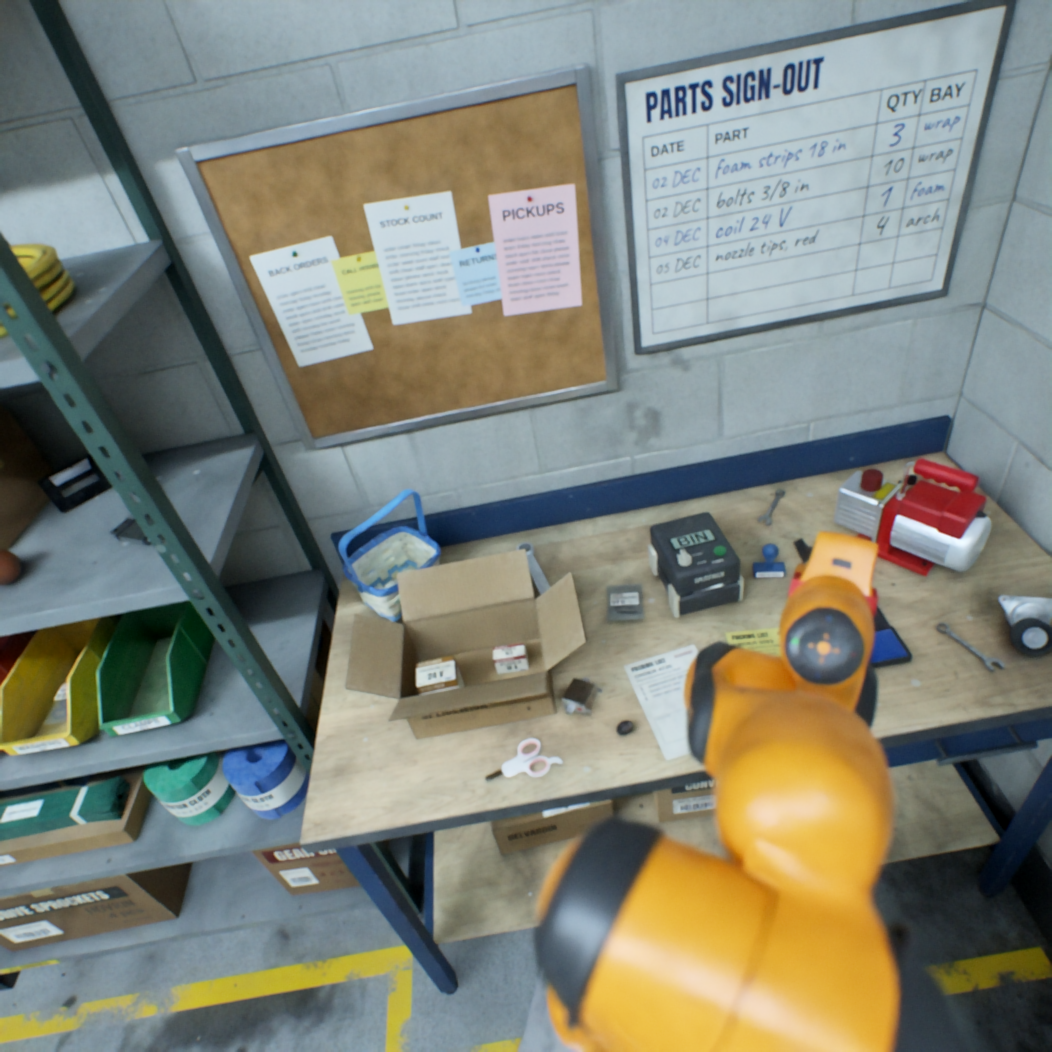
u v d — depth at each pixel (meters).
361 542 1.607
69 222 1.144
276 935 1.899
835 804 0.367
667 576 1.372
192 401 1.367
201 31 1.005
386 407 1.405
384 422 1.426
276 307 1.253
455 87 1.081
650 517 1.604
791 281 1.330
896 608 1.295
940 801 1.674
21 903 1.706
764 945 0.330
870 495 1.359
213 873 1.935
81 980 1.892
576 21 1.044
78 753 1.344
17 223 1.137
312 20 1.010
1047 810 1.414
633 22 1.052
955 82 1.142
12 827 1.638
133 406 1.360
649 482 1.585
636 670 1.281
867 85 1.131
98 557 1.159
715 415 1.515
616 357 1.404
